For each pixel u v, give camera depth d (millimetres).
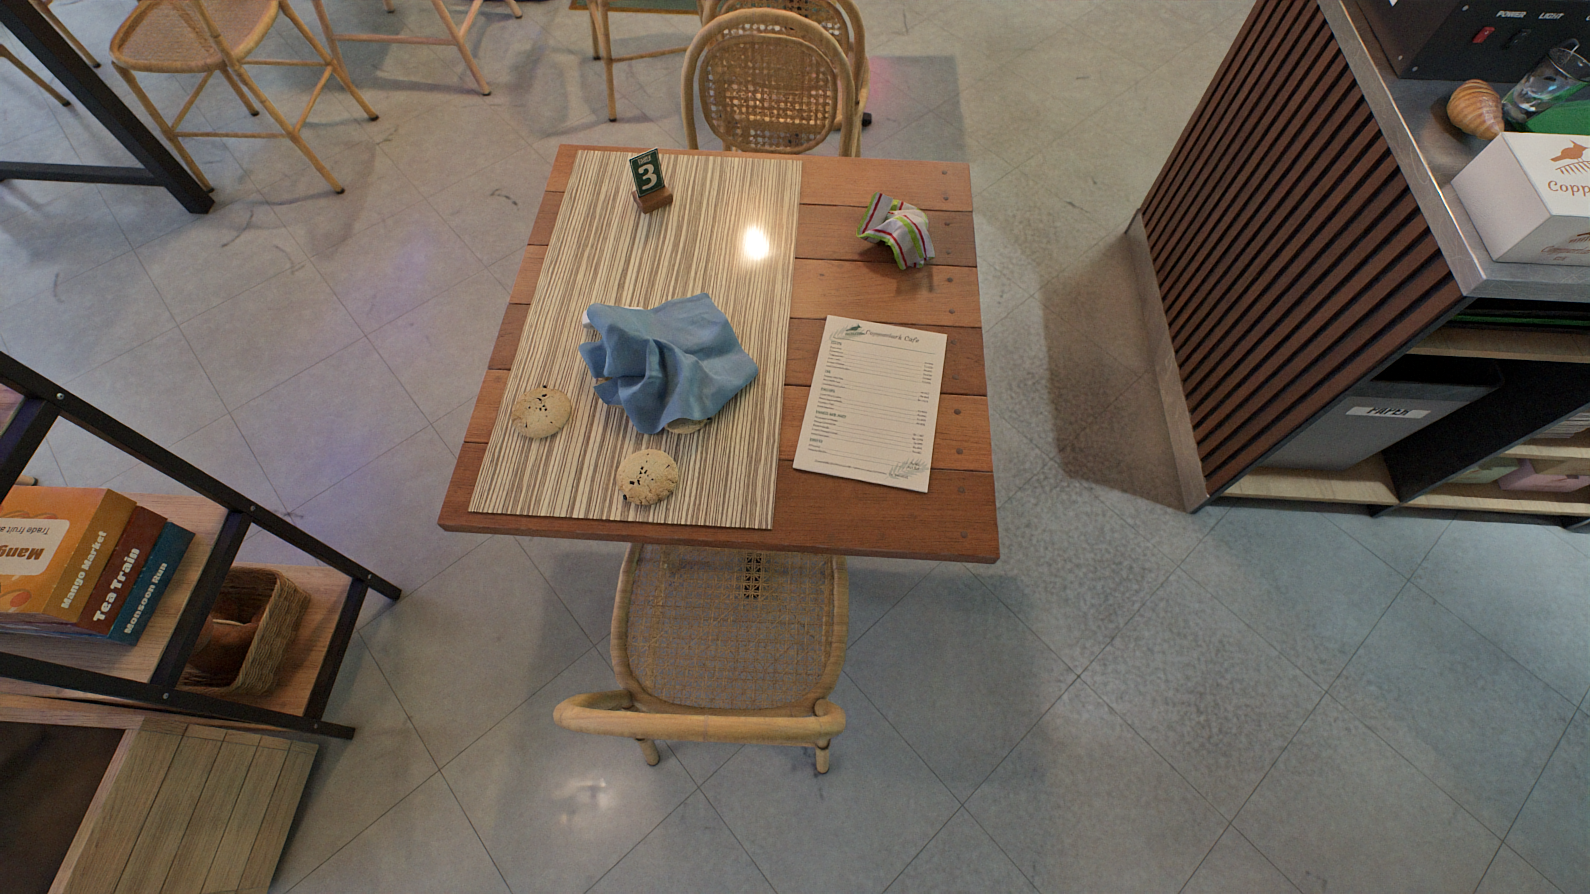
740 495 1021
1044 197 2369
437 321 2104
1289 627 1689
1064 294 2171
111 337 2067
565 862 1449
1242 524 1814
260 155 2438
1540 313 1185
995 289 2178
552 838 1469
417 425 1935
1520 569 1762
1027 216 2327
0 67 2654
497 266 2207
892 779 1526
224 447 1898
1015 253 2249
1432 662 1652
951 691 1614
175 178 2182
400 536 1782
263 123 2516
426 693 1603
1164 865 1454
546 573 1739
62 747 1098
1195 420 1804
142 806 1117
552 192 1314
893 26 2818
